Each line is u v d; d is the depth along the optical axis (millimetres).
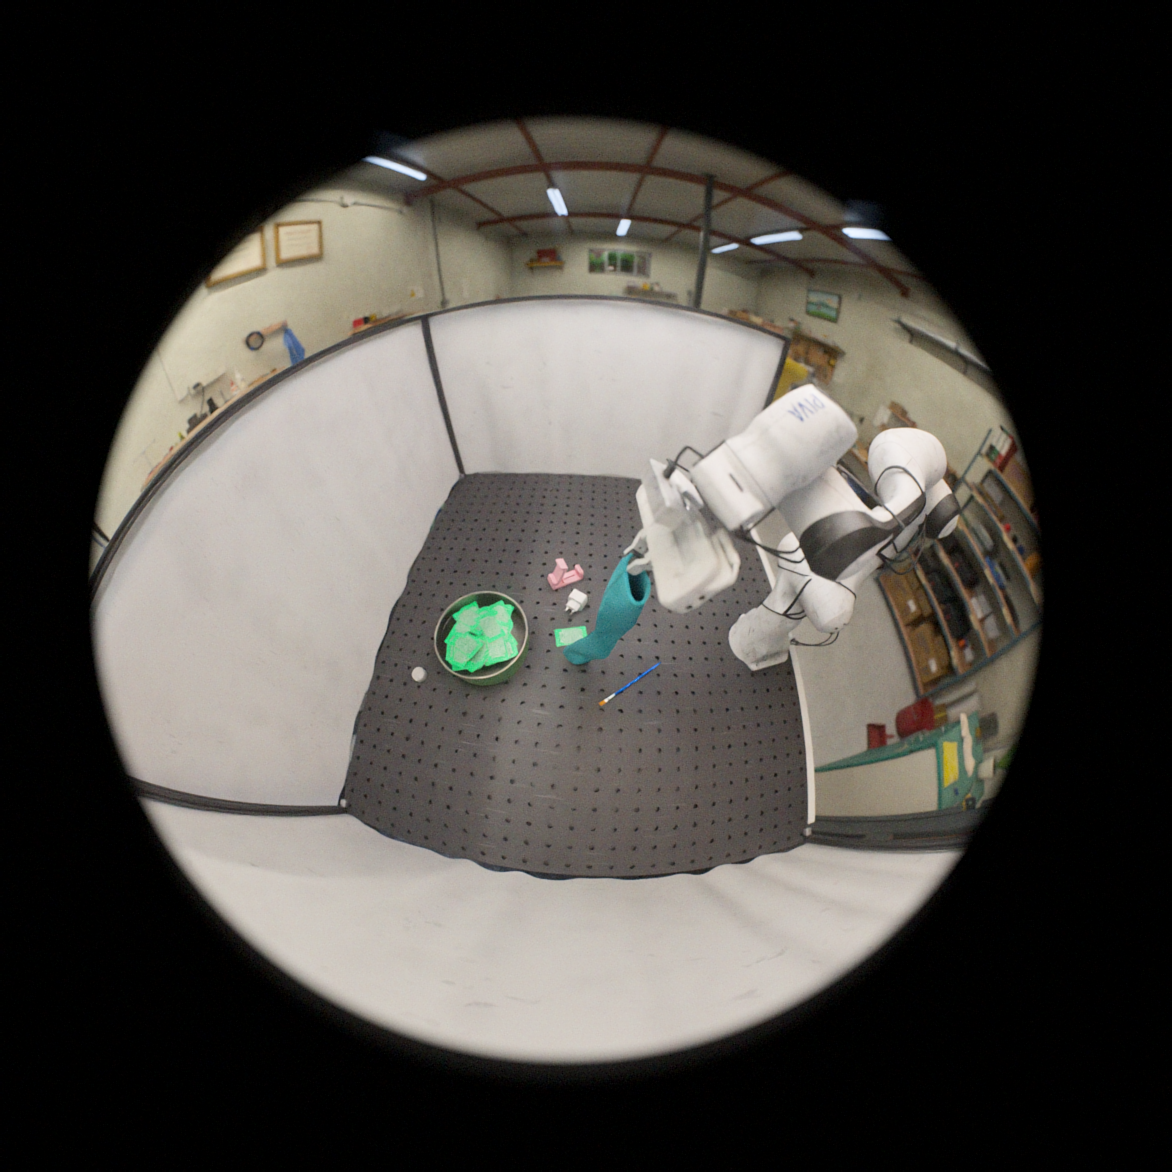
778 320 2774
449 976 99
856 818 442
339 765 538
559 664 762
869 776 604
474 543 1010
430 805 541
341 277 754
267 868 127
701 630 808
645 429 1023
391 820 504
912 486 178
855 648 1454
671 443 1066
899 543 327
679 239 2320
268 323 511
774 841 449
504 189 935
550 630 818
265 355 609
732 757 598
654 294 3616
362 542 676
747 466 223
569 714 686
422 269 1413
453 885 334
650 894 359
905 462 185
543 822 534
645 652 776
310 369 353
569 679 738
